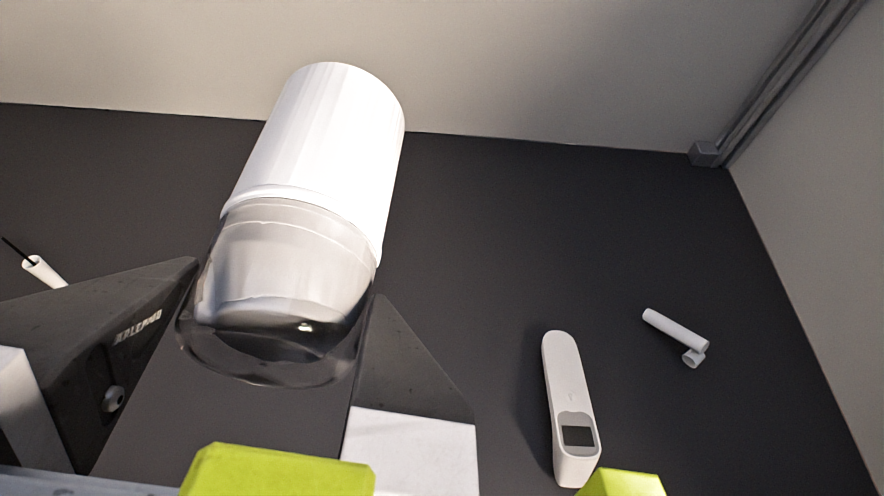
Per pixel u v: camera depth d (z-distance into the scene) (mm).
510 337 486
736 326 518
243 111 632
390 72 579
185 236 523
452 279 521
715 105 614
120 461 387
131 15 520
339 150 140
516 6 508
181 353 445
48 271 436
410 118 639
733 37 533
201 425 410
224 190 567
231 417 416
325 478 57
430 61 566
